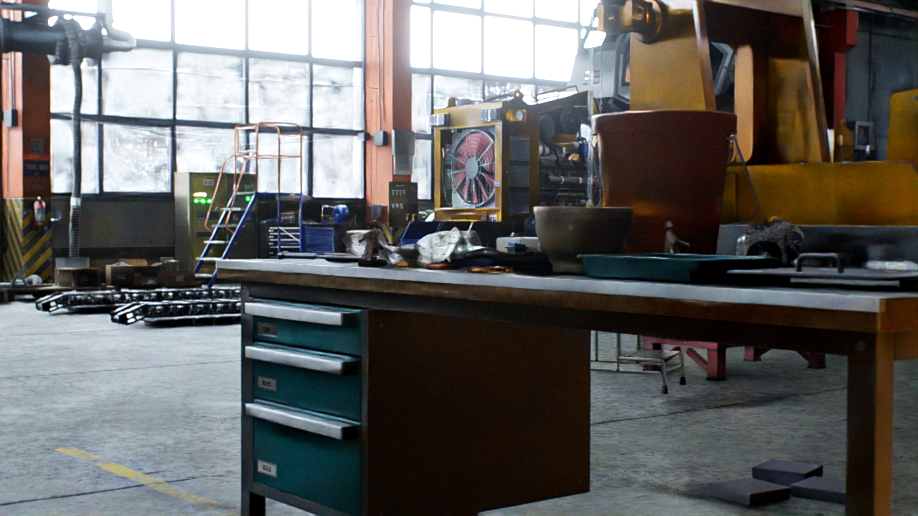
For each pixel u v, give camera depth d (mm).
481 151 14758
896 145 6545
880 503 1477
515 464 2513
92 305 12831
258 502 2662
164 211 18627
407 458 2343
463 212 14922
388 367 2311
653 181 2173
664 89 7805
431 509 2382
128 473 4739
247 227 18956
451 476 2411
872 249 2193
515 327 2503
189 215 18348
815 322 1480
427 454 2373
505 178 14402
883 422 1476
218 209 18640
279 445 2536
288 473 2510
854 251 2221
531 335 2530
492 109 14354
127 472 4757
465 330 2422
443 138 15399
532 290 1873
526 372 2524
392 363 2316
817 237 2282
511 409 2502
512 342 2499
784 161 8542
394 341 2317
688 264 1712
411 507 2352
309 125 20156
